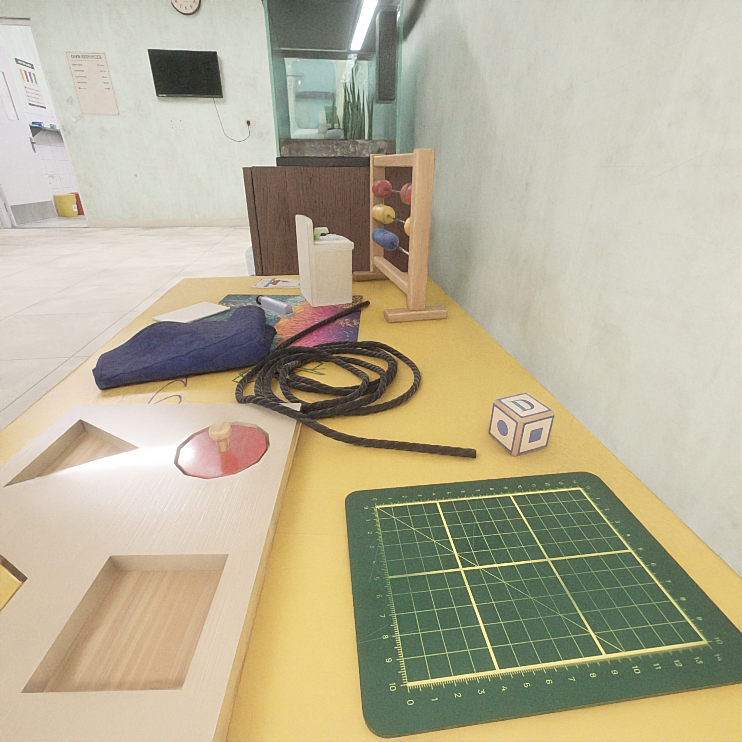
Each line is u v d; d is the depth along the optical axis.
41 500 0.244
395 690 0.169
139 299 2.431
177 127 4.871
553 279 0.423
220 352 0.424
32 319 2.108
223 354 0.424
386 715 0.161
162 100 4.739
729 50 0.234
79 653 0.178
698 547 0.237
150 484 0.256
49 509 0.237
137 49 4.511
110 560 0.210
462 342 0.513
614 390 0.342
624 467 0.300
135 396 0.389
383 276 0.793
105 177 5.003
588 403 0.377
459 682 0.171
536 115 0.440
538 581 0.213
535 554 0.228
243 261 3.419
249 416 0.326
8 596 0.190
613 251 0.335
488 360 0.465
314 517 0.256
